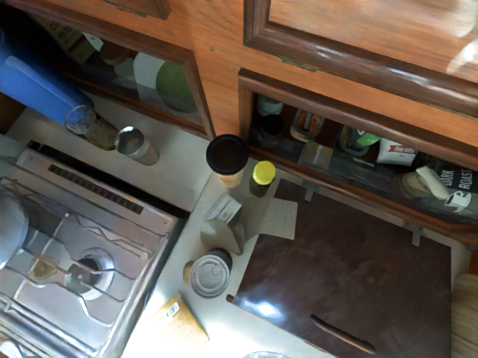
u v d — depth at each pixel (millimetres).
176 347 343
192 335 349
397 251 377
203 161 458
